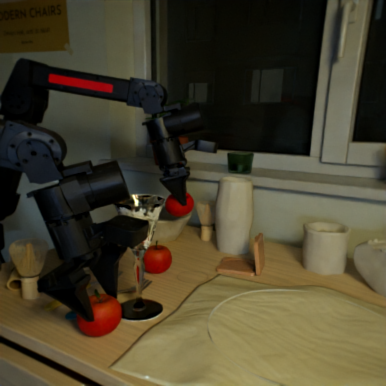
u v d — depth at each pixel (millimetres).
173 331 592
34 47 1517
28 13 1498
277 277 817
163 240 1005
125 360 544
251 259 911
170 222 968
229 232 926
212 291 716
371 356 540
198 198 1248
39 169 517
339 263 832
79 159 1505
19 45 1558
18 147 517
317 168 1155
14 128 511
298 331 590
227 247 938
